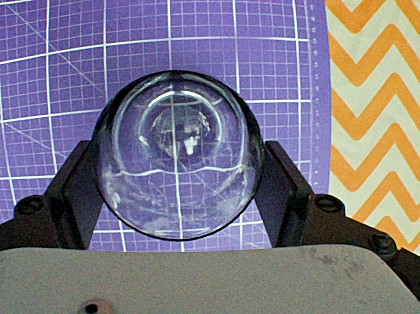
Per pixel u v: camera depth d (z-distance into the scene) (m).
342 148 0.225
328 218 0.076
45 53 0.186
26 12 0.177
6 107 0.190
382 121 0.224
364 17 0.204
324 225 0.073
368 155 0.229
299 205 0.089
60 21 0.182
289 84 0.208
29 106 0.192
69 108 0.196
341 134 0.222
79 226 0.088
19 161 0.200
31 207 0.074
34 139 0.198
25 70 0.186
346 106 0.218
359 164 0.229
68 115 0.197
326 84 0.211
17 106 0.191
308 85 0.210
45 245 0.060
